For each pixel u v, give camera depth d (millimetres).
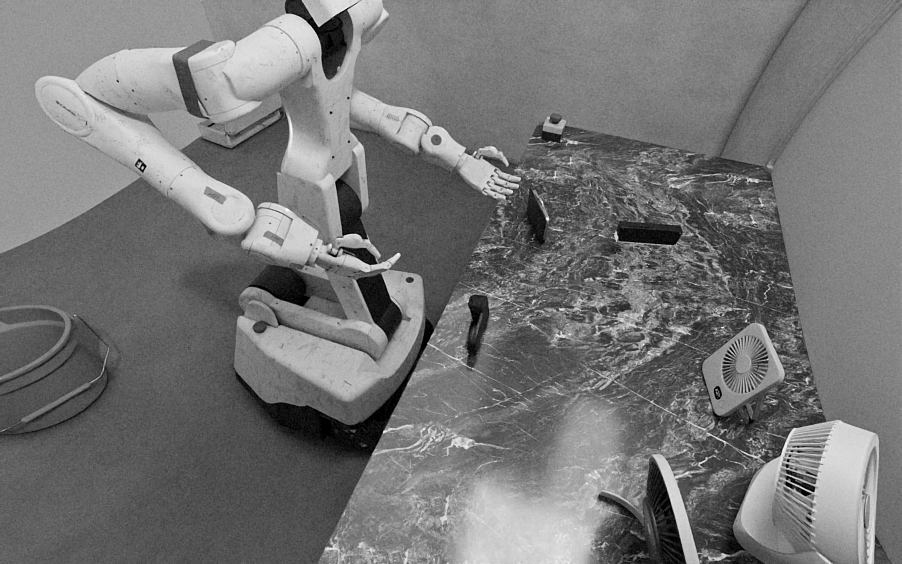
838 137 1253
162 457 1589
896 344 864
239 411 1716
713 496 842
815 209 1229
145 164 825
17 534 1464
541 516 810
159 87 760
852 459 623
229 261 2252
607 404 965
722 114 2340
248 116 2899
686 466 879
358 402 1385
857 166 1131
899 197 980
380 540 776
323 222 1136
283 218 865
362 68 2855
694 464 882
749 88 2230
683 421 943
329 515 1480
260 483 1541
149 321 1987
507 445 897
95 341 1908
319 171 1052
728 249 1312
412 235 2429
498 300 1153
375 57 2778
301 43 824
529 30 2391
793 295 1196
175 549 1405
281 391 1507
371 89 2929
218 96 756
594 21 2264
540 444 901
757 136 1965
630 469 872
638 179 1540
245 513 1475
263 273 1561
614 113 2520
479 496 830
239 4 2853
